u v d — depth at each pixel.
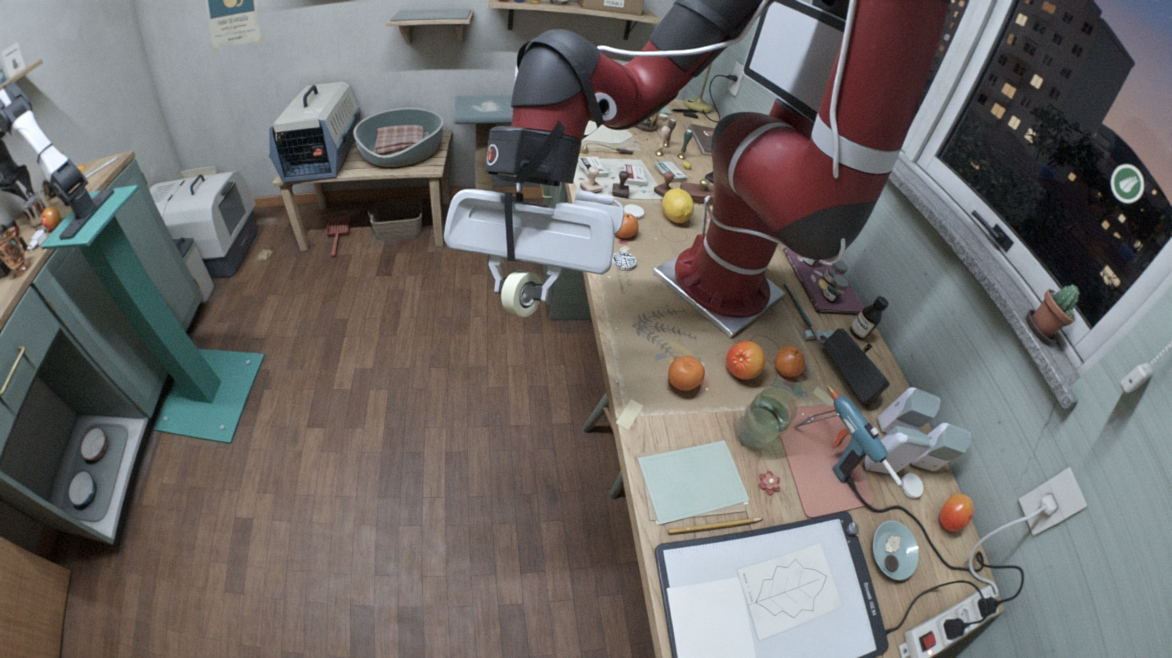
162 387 1.292
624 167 1.171
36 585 0.606
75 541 0.854
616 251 0.953
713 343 0.823
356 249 1.927
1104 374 0.405
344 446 1.340
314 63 1.560
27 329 0.610
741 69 1.425
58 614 0.656
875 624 0.502
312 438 1.334
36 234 0.657
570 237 0.509
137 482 1.069
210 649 0.834
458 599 1.108
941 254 0.747
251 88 1.556
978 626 0.496
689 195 1.018
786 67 0.586
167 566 0.940
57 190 0.599
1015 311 0.563
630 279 0.902
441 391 1.531
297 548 1.101
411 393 1.507
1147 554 0.278
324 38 1.486
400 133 1.747
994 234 0.656
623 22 1.663
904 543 0.593
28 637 0.491
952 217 0.742
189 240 1.442
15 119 0.443
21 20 0.483
